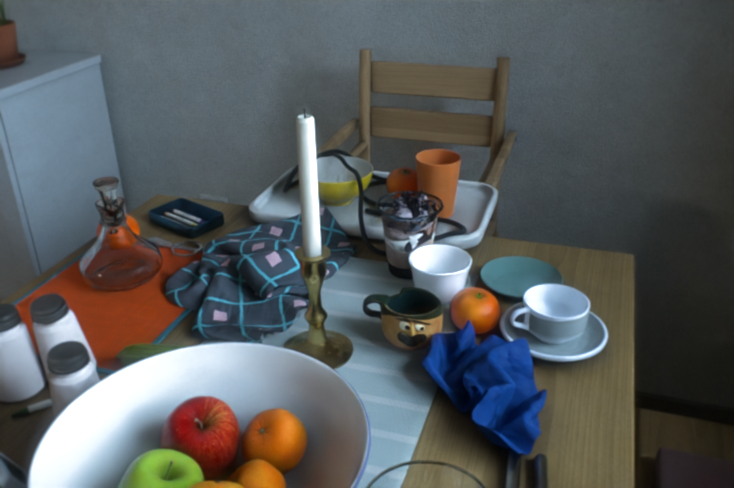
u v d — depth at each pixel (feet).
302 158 2.557
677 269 5.694
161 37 6.216
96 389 2.296
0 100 5.467
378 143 6.019
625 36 5.065
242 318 3.166
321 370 2.376
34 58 6.315
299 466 2.276
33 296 3.378
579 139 5.483
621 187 5.545
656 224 5.587
